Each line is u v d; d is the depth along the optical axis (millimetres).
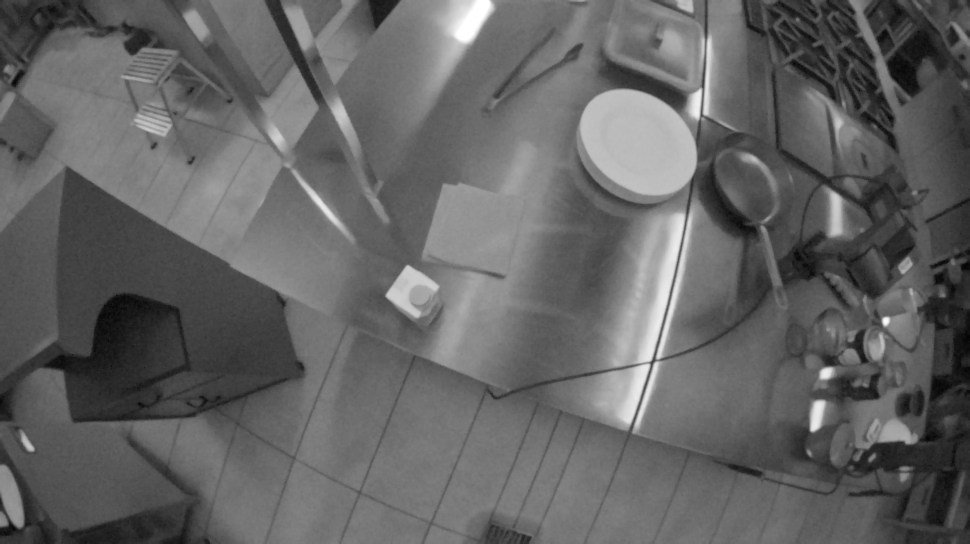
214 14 1261
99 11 1867
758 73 914
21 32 2065
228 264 1169
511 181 773
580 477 1406
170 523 1052
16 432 656
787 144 822
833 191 811
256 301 1293
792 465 612
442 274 720
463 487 1393
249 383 1195
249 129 1828
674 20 882
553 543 1327
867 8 2259
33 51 2397
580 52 880
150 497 997
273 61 1780
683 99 851
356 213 750
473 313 701
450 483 1397
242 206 1703
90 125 1897
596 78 856
